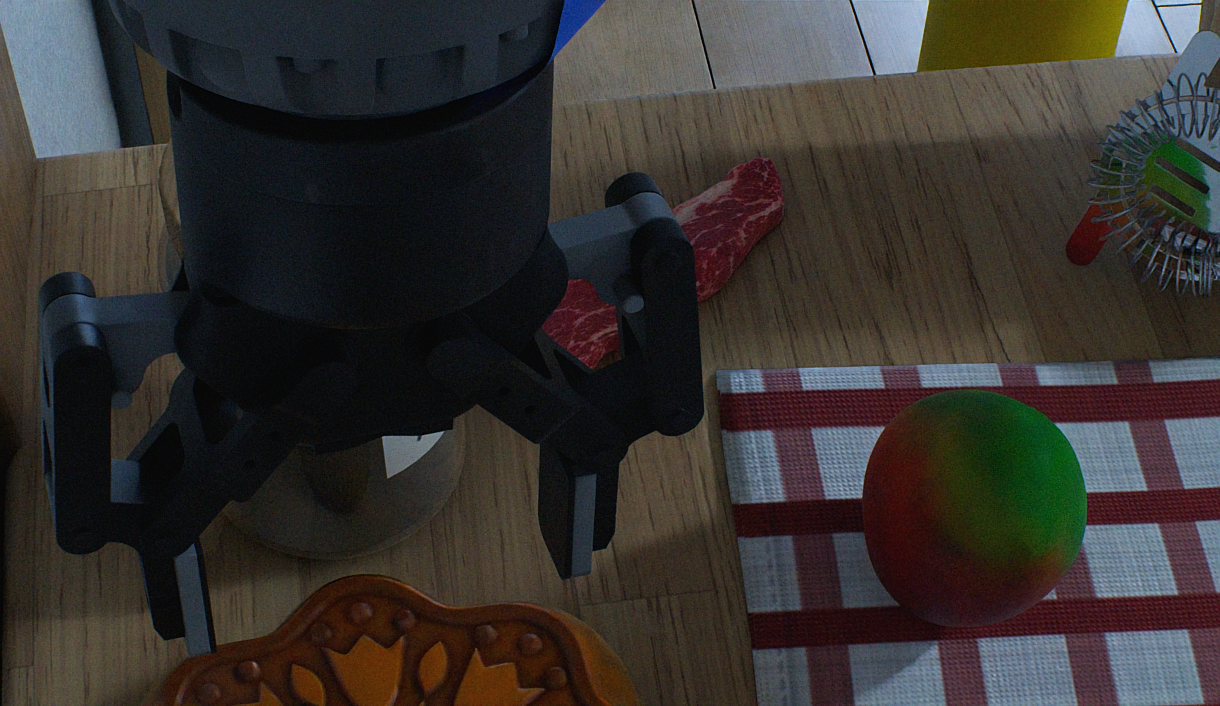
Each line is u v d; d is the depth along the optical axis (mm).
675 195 773
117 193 771
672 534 684
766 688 646
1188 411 713
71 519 440
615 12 2030
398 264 390
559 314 727
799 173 780
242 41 344
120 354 425
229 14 339
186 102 382
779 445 701
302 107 357
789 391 716
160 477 460
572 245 446
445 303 401
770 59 1994
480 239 396
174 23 348
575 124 794
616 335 722
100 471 434
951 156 787
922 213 769
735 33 2015
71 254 753
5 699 644
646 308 454
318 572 673
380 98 357
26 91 852
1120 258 758
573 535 496
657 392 472
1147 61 821
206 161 386
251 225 388
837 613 662
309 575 673
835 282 749
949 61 1303
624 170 780
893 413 711
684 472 699
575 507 490
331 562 676
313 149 371
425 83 356
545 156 407
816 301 744
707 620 664
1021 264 755
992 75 814
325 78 353
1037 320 740
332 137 371
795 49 2002
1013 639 657
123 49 1218
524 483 695
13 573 671
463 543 681
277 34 340
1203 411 713
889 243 760
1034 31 1244
